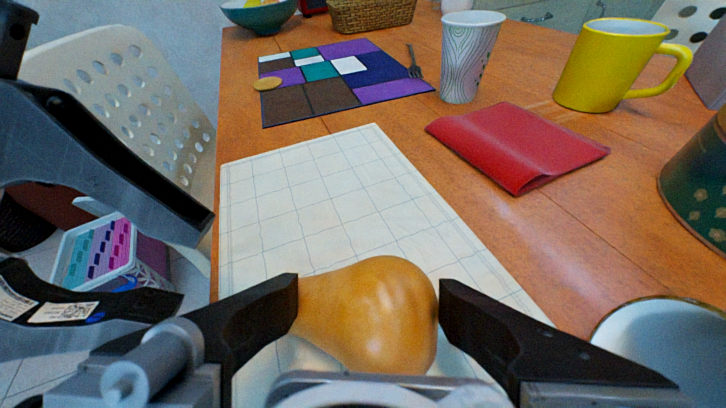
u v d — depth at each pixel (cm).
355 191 27.3
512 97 39.3
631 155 27.8
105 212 105.1
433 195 26.0
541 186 25.7
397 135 34.4
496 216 23.5
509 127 32.6
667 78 29.3
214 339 8.3
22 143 9.1
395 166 29.7
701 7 59.2
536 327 9.3
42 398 6.5
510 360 9.1
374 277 13.3
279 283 13.3
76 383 6.6
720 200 18.7
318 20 90.8
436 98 41.0
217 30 113.7
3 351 10.5
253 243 23.6
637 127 31.3
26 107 8.9
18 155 9.2
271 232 24.3
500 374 9.8
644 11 120.0
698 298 17.2
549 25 105.8
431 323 13.0
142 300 12.8
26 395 79.0
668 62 43.7
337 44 66.4
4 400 78.5
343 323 12.7
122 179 10.2
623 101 35.9
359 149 32.7
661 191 23.5
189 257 45.4
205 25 111.0
